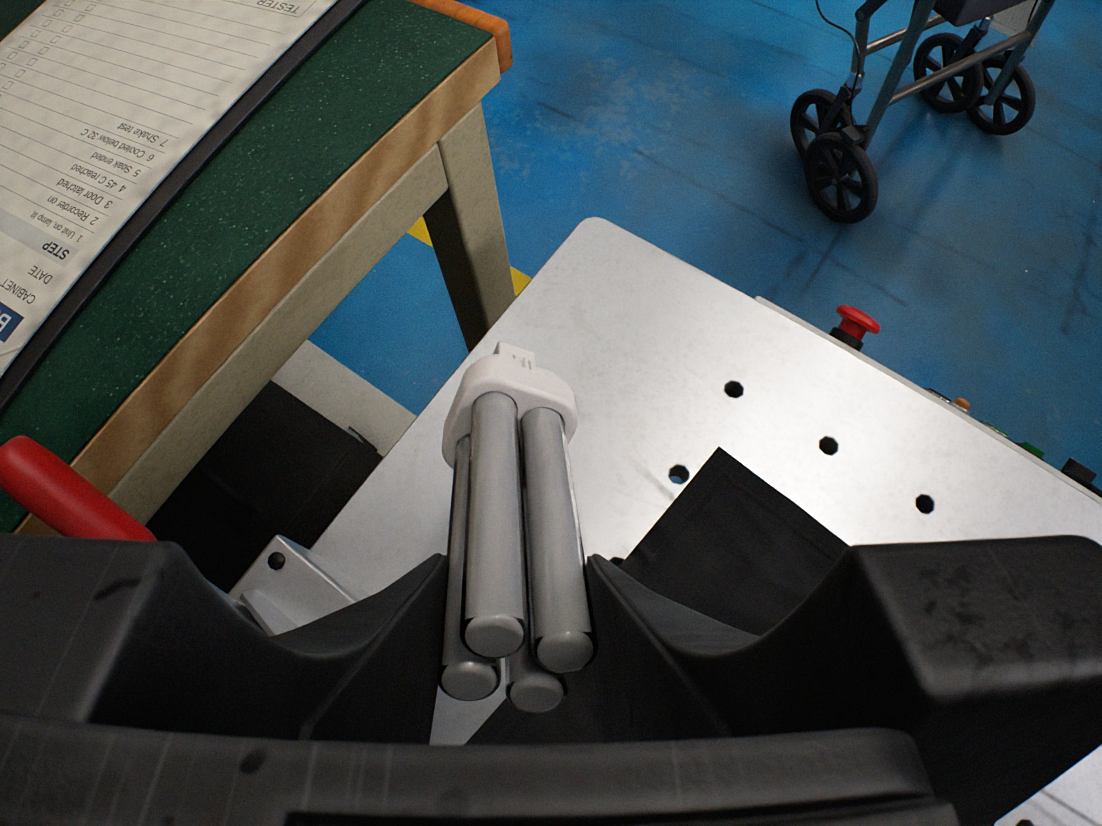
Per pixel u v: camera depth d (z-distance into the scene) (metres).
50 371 0.250
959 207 1.300
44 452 0.182
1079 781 0.233
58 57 0.329
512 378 0.179
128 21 0.336
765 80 1.461
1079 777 0.234
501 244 0.447
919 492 0.286
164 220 0.278
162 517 0.747
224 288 0.261
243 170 0.287
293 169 0.285
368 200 0.307
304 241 0.285
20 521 0.226
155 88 0.309
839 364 0.313
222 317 0.267
